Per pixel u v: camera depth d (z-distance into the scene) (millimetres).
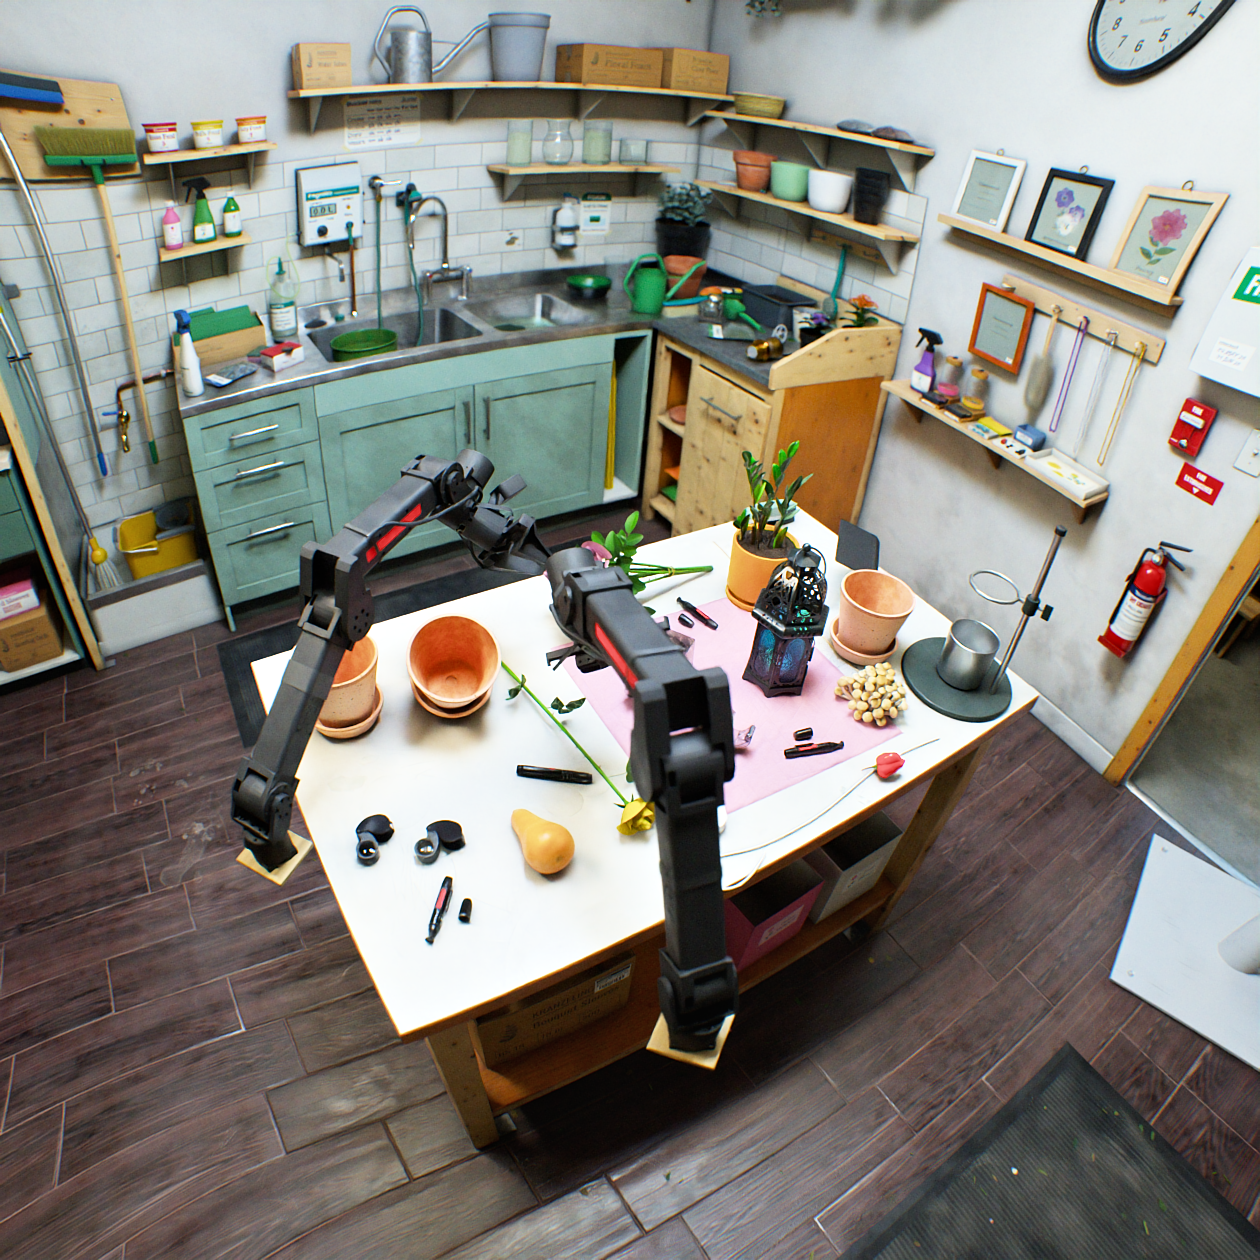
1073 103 1758
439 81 2443
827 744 1220
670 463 3350
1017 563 2503
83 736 2216
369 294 2848
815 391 2571
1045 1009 1684
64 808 1980
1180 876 1988
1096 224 1824
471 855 1040
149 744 2231
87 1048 1449
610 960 1468
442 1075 1080
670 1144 1446
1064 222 1875
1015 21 1812
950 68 2013
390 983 874
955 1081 1546
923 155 2232
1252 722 2586
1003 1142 1417
